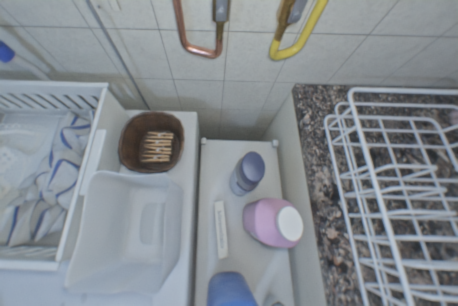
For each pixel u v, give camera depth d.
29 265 0.272
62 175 0.397
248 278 0.467
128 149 0.435
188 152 0.476
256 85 0.513
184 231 0.410
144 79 0.505
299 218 0.304
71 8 0.333
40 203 0.406
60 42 0.402
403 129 0.447
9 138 0.485
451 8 0.312
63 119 0.503
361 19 0.334
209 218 0.517
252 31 0.363
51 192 0.412
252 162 0.358
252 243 0.495
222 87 0.525
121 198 0.393
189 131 0.497
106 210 0.336
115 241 0.368
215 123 0.735
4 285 0.374
